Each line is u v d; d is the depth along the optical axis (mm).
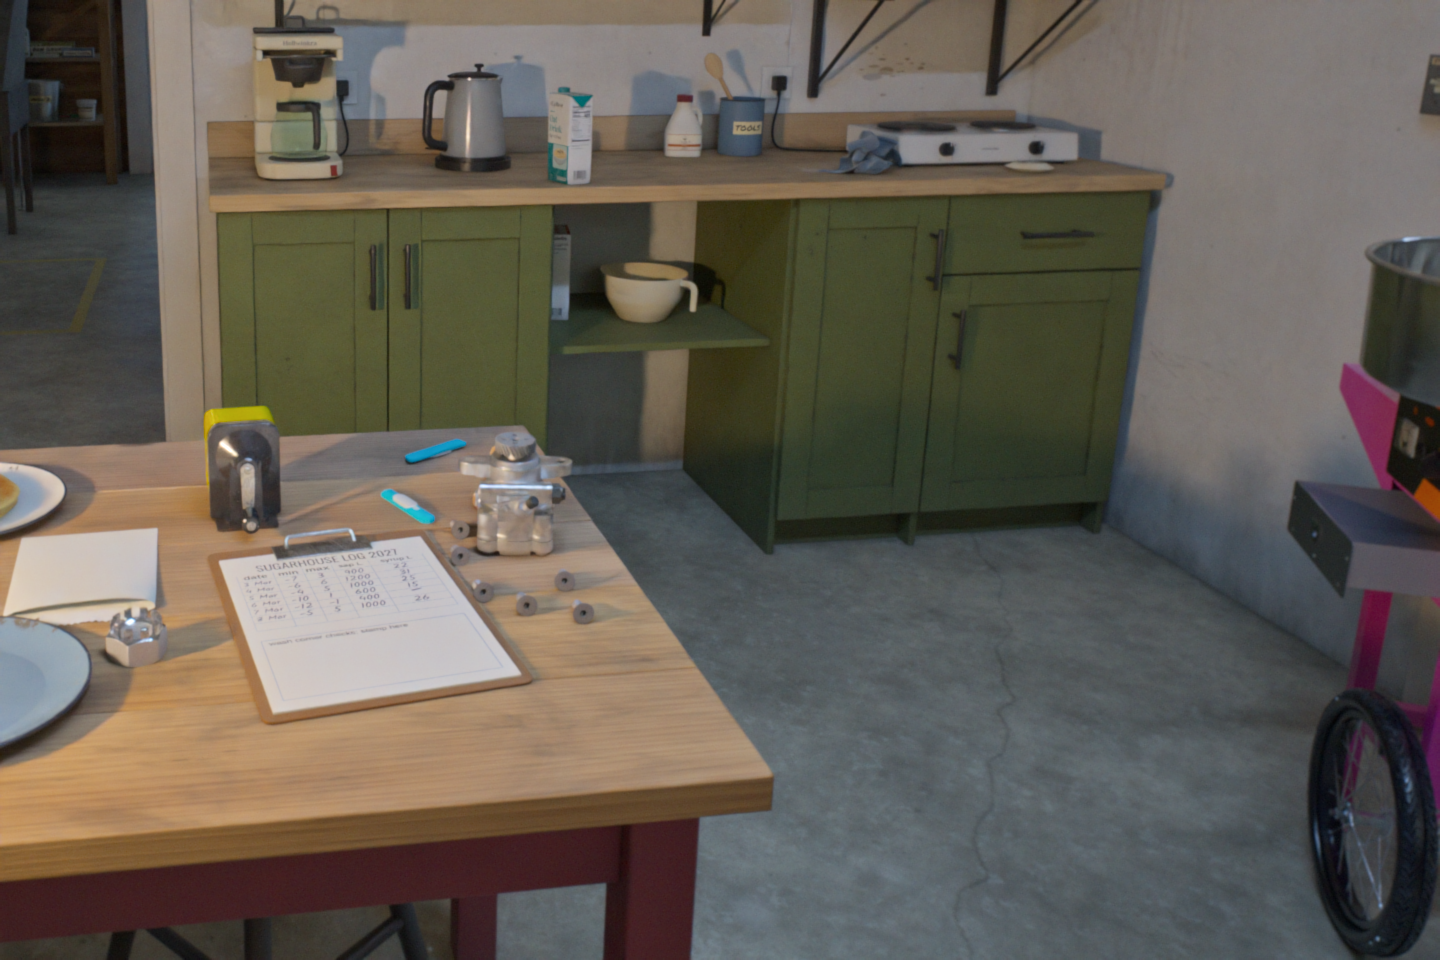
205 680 1079
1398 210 2426
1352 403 2108
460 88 2966
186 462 1567
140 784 939
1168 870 1982
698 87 3367
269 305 2750
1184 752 2286
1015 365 3038
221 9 3152
